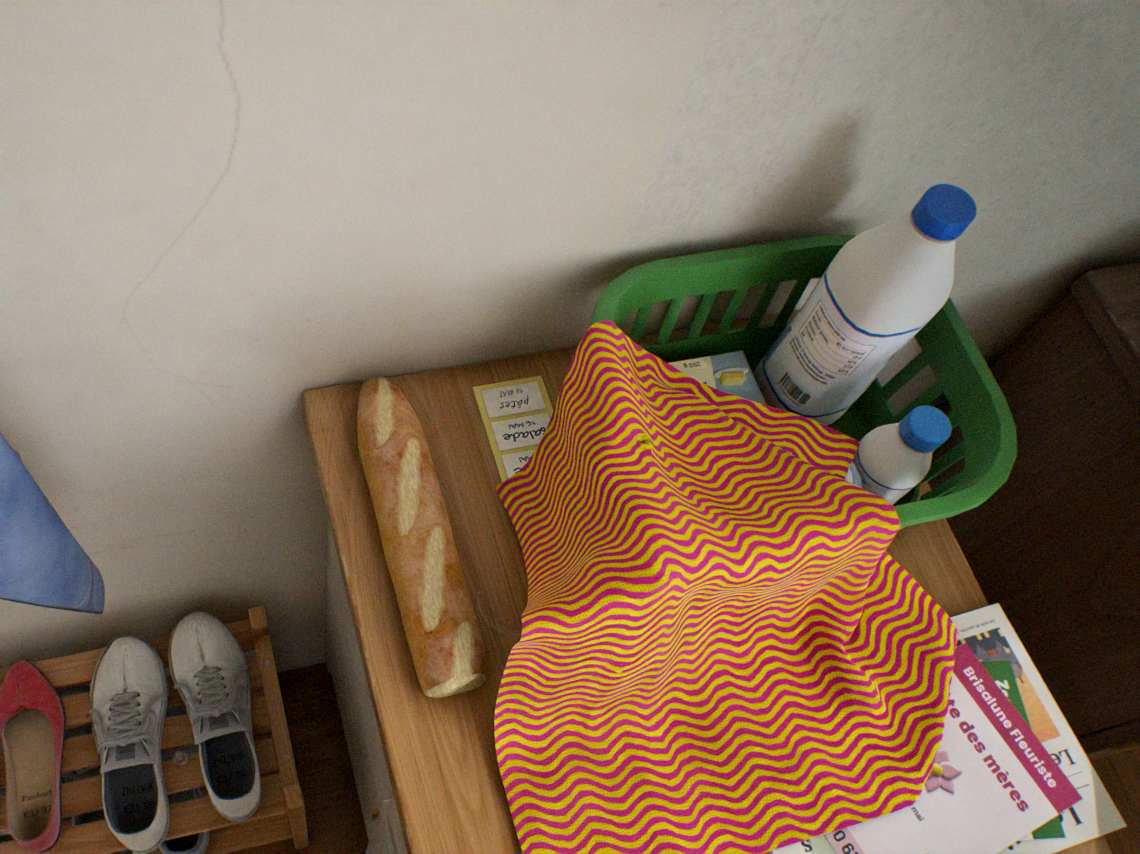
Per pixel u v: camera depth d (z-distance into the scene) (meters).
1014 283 1.020
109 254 0.673
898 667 0.804
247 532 1.129
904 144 0.769
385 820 0.937
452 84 0.610
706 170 0.741
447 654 0.745
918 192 0.832
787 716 0.784
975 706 0.800
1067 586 1.108
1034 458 1.119
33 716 1.220
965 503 0.732
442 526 0.794
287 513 1.108
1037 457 1.114
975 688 0.806
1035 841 0.762
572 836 0.735
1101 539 1.053
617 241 0.795
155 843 1.142
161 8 0.518
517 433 0.877
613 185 0.731
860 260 0.739
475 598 0.814
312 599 1.378
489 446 0.872
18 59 0.525
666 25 0.607
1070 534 1.090
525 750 0.755
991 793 0.772
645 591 0.639
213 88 0.571
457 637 0.752
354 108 0.609
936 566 0.858
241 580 1.254
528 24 0.582
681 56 0.633
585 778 0.752
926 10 0.647
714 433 0.794
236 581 1.254
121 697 1.182
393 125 0.628
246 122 0.599
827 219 0.836
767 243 0.819
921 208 0.690
